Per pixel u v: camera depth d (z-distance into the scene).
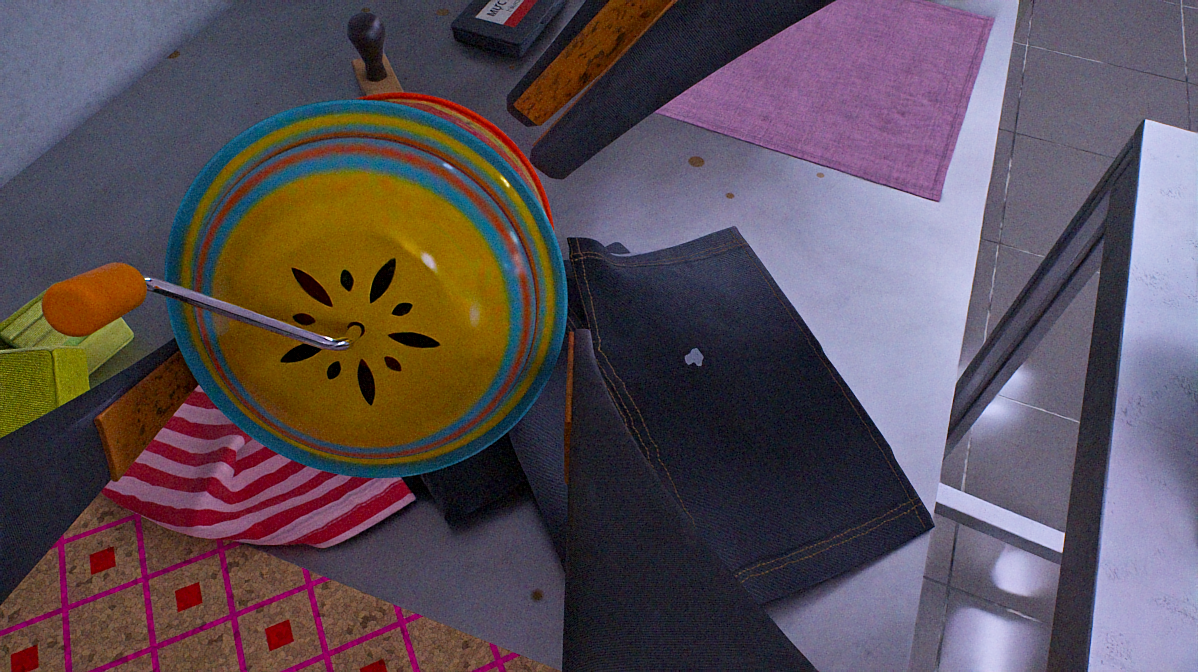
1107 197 0.750
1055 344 1.603
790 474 0.455
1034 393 1.530
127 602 0.409
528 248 0.155
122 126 0.640
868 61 0.719
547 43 0.724
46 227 0.572
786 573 0.418
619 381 0.470
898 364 0.518
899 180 0.624
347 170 0.139
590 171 0.622
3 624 0.401
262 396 0.147
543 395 0.445
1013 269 1.723
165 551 0.426
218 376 0.159
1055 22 2.313
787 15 0.138
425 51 0.712
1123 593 0.456
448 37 0.726
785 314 0.536
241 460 0.460
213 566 0.422
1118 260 0.643
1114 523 0.482
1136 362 0.555
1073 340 1.610
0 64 0.585
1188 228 0.637
